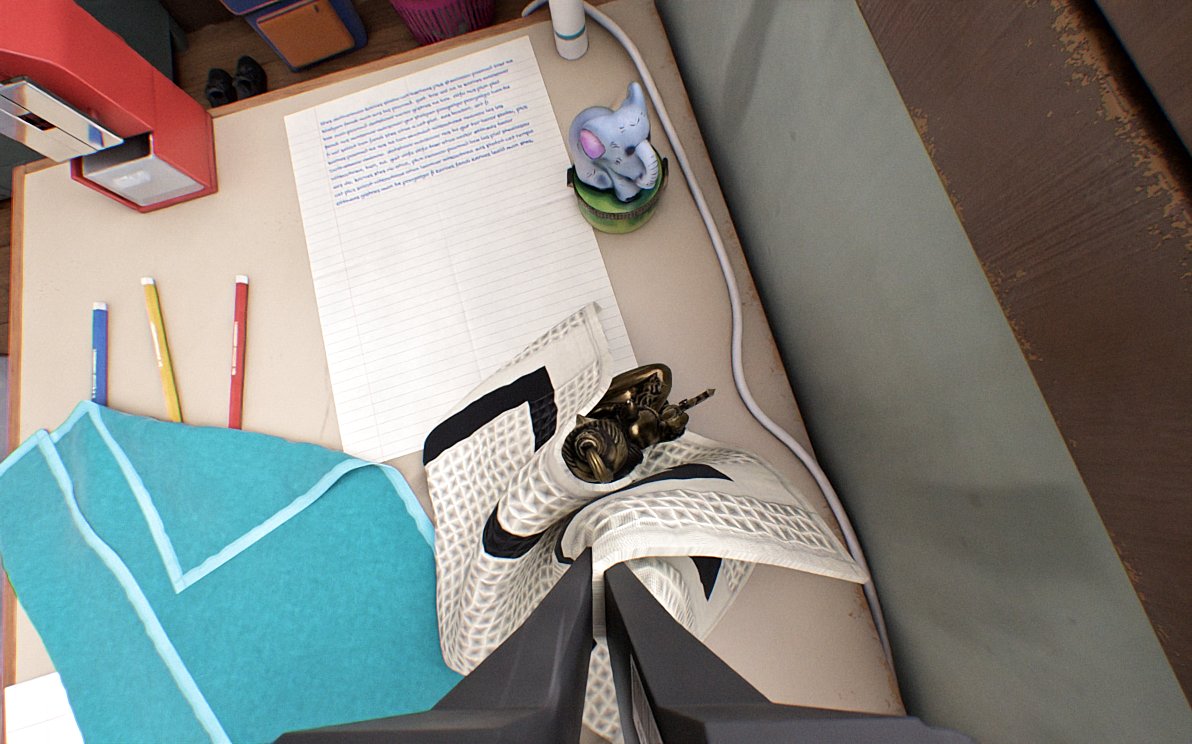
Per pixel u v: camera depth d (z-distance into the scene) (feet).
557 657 0.231
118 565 0.944
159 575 0.939
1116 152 0.292
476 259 1.019
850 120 0.574
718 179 1.098
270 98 1.160
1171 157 0.273
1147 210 0.284
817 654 0.814
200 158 1.082
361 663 0.871
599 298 0.976
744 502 0.538
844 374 0.754
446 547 0.841
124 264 1.099
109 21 3.590
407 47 4.216
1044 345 0.373
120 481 0.977
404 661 0.865
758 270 1.001
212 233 1.094
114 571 0.943
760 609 0.836
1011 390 0.446
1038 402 0.421
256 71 4.171
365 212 1.067
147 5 4.009
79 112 0.854
